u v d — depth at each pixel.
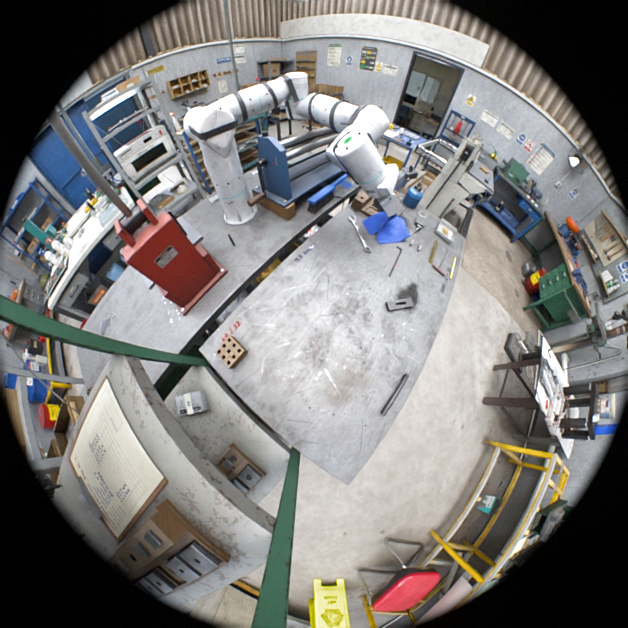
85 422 0.136
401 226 0.661
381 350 0.480
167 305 0.497
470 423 1.079
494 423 1.055
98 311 0.463
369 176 0.390
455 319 1.452
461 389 1.200
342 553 0.662
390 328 0.506
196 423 0.397
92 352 0.397
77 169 0.923
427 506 0.812
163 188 2.141
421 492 0.874
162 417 0.185
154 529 0.074
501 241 2.065
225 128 0.321
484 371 1.258
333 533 0.754
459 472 0.910
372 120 0.329
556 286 1.049
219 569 0.084
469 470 0.904
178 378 0.639
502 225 2.294
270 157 0.466
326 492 0.904
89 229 0.745
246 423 0.414
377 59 1.442
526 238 2.014
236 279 0.544
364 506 0.853
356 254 0.603
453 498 0.810
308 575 0.543
